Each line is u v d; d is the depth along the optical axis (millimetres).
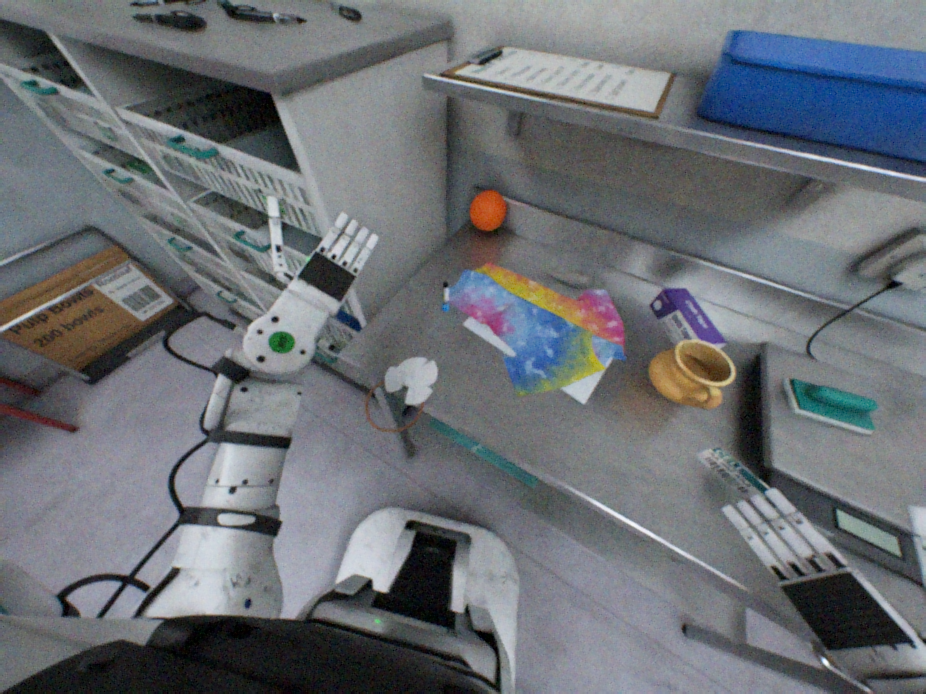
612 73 465
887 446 465
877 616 304
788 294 610
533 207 757
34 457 1308
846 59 373
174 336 1698
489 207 728
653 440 508
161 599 290
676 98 415
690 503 453
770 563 381
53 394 1479
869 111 301
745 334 647
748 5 408
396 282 842
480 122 690
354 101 481
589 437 508
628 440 507
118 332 1590
